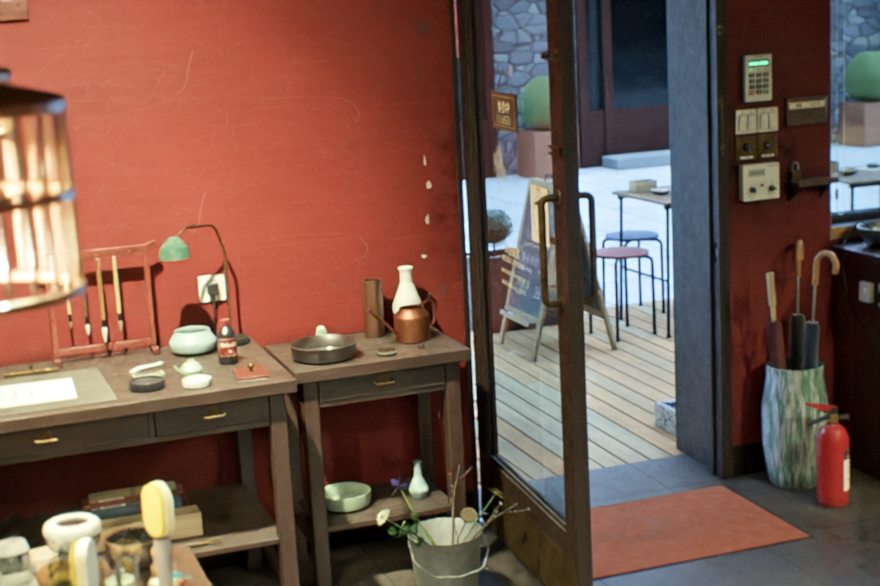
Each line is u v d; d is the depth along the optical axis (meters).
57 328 4.623
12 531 4.440
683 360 5.781
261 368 4.332
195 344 4.554
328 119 4.799
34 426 4.008
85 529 2.733
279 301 4.850
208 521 4.515
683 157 5.590
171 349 4.598
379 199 4.905
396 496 4.888
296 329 4.886
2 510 4.664
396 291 4.981
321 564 4.642
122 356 4.631
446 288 5.039
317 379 4.500
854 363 5.494
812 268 5.520
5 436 4.016
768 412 5.361
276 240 4.811
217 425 4.211
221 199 4.727
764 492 5.378
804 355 5.310
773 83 5.329
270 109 4.730
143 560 2.961
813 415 5.298
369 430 5.035
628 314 8.053
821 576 4.605
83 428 4.084
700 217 5.521
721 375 5.464
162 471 4.816
